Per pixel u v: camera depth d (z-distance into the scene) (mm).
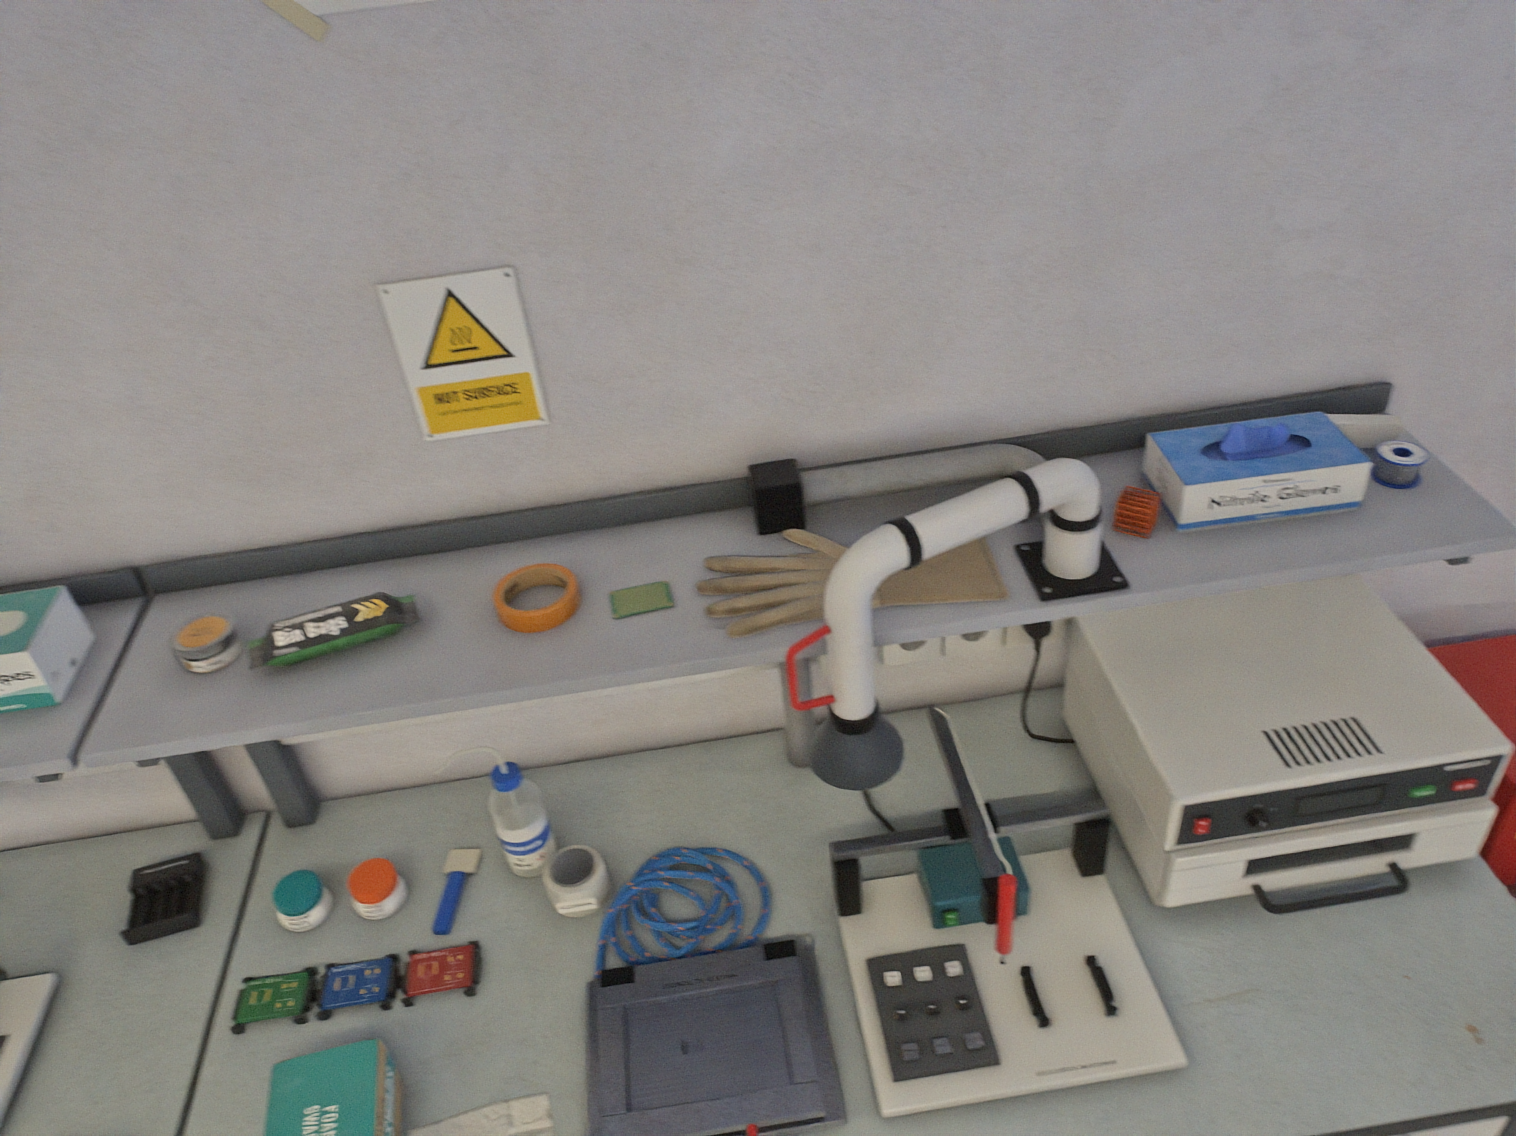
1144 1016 1294
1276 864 1406
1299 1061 1259
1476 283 1422
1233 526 1338
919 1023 1300
